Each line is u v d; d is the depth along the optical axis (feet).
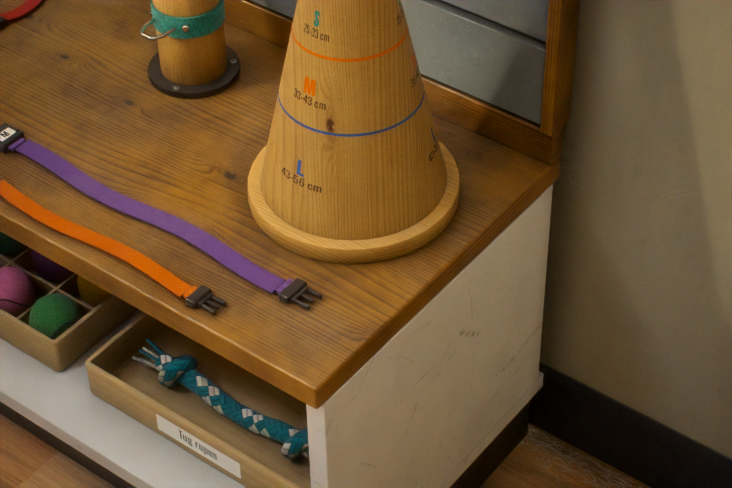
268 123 5.690
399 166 5.062
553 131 5.392
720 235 5.345
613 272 5.755
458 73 5.525
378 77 4.890
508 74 5.382
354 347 4.885
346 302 5.027
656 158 5.333
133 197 5.409
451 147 5.577
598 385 6.144
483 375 5.747
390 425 5.282
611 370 6.050
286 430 5.868
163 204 5.380
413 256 5.176
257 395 6.143
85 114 5.743
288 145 5.081
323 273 5.125
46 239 5.267
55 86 5.867
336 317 4.980
